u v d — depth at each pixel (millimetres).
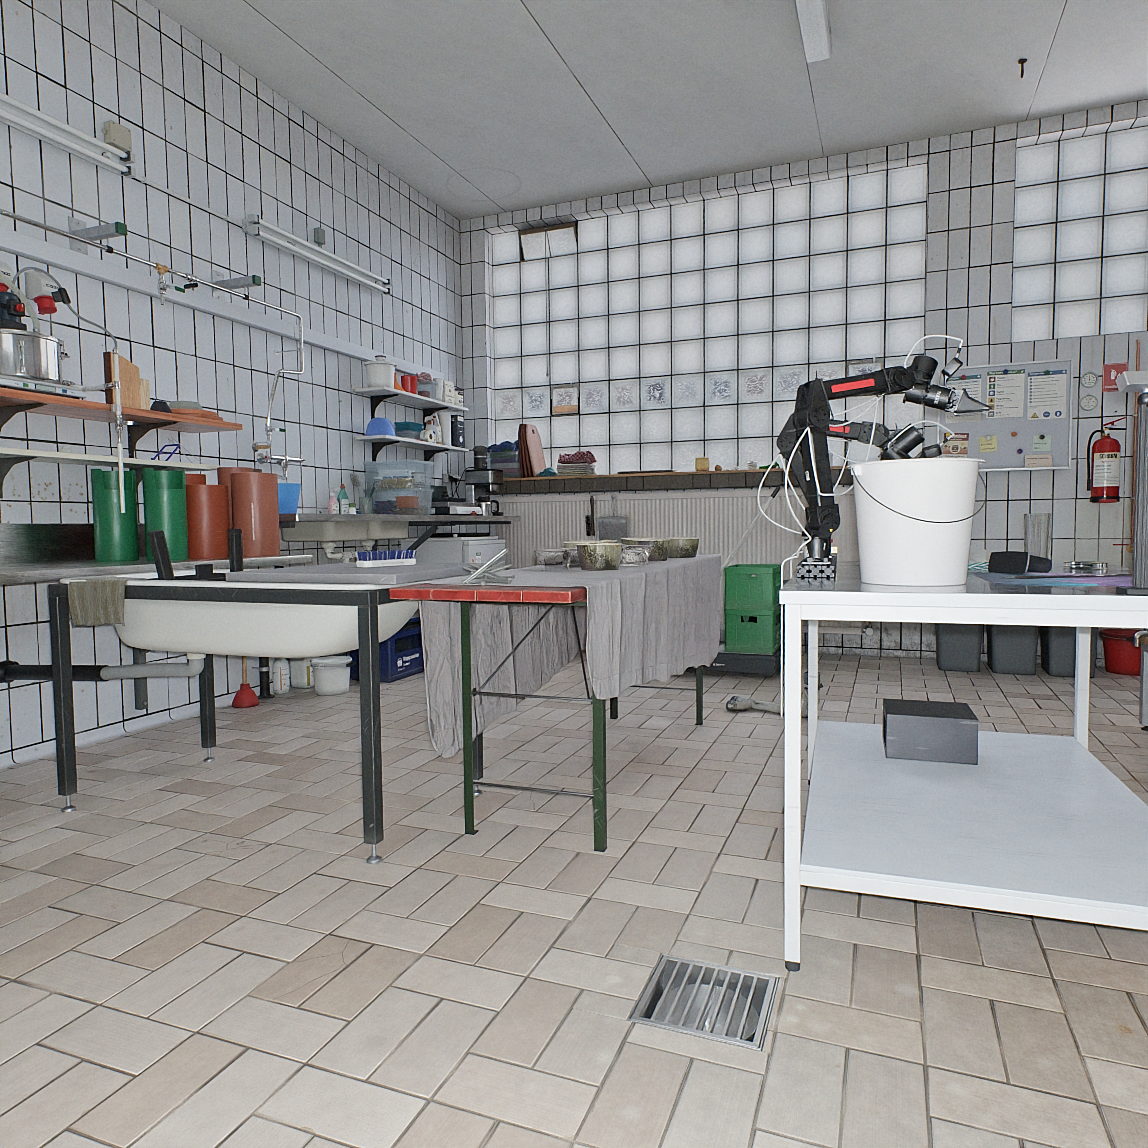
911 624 5432
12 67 3223
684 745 3357
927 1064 1382
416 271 5927
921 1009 1536
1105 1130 1233
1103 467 4836
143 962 1734
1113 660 4803
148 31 3800
